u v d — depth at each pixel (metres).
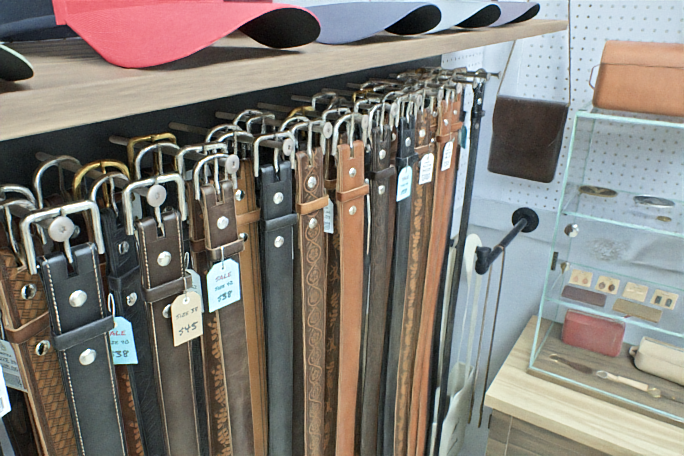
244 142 0.574
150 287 0.453
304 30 0.421
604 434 1.234
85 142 0.542
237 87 0.374
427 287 1.054
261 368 0.697
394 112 0.723
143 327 0.504
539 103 1.425
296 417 0.797
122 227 0.456
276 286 0.622
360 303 0.781
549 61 1.432
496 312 1.464
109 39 0.343
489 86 1.532
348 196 0.685
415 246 0.948
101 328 0.407
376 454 1.159
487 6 0.702
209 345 0.582
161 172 0.525
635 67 1.122
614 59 1.138
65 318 0.391
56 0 0.350
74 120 0.280
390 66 1.037
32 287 0.401
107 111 0.294
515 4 0.833
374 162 0.736
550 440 1.325
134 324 0.492
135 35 0.342
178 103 0.334
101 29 0.347
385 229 0.798
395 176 0.865
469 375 1.772
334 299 0.795
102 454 0.450
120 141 0.554
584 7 1.349
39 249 0.403
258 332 0.672
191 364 0.512
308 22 0.403
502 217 1.625
